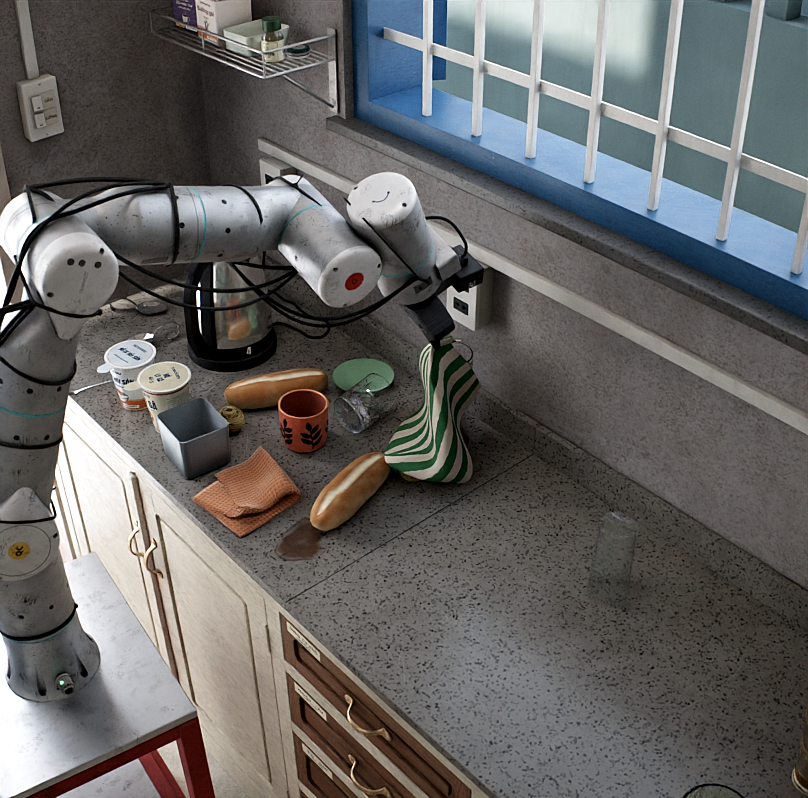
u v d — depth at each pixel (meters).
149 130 2.271
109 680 1.676
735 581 1.627
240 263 1.517
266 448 1.912
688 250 1.498
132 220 1.333
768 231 1.503
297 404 1.923
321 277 1.447
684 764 1.366
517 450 1.906
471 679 1.490
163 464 1.876
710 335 1.503
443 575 1.656
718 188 3.121
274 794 2.120
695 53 2.987
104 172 2.244
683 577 1.647
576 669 1.502
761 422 1.492
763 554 1.585
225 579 1.824
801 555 1.527
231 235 1.426
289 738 1.903
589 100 1.573
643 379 1.641
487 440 1.929
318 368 2.116
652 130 1.506
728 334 1.477
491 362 1.916
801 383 1.411
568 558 1.684
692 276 1.480
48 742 1.574
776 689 1.463
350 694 1.615
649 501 1.710
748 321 1.410
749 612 1.584
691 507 1.668
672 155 3.204
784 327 1.373
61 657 1.622
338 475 1.773
